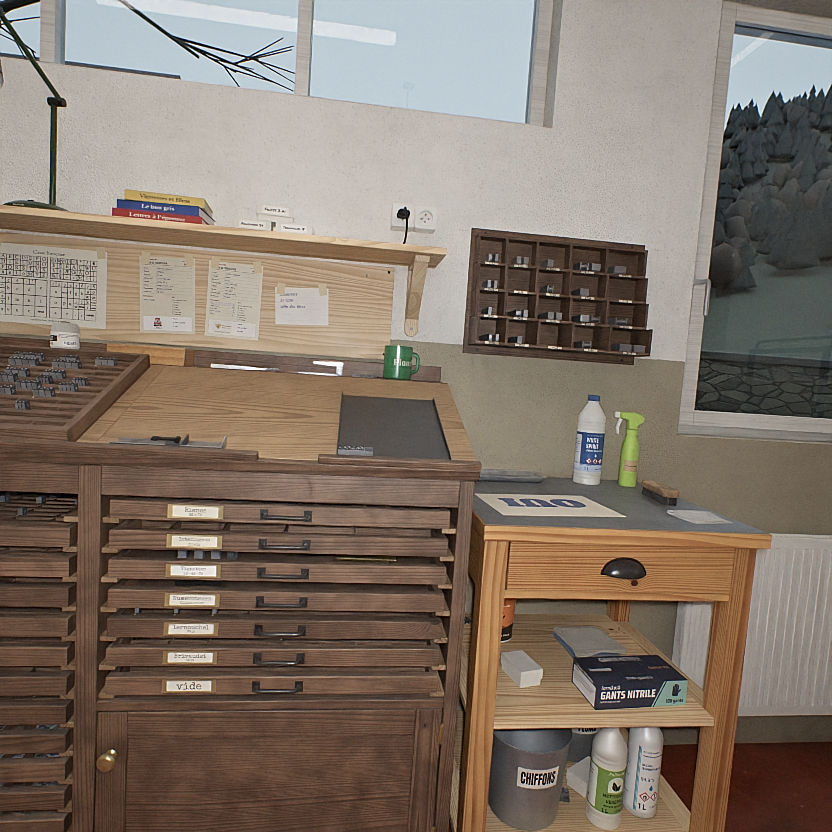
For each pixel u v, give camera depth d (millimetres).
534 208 1698
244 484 1082
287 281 1614
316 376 1491
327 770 1159
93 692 1081
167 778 1119
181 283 1579
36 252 1527
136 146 1549
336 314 1639
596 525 1194
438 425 1289
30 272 1529
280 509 1099
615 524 1214
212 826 1139
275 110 1585
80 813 1097
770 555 1799
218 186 1584
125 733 1095
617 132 1709
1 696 1131
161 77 1624
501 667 1443
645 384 1789
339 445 1102
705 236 1824
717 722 1275
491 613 1187
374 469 1093
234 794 1139
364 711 1150
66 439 1026
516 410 1745
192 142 1566
